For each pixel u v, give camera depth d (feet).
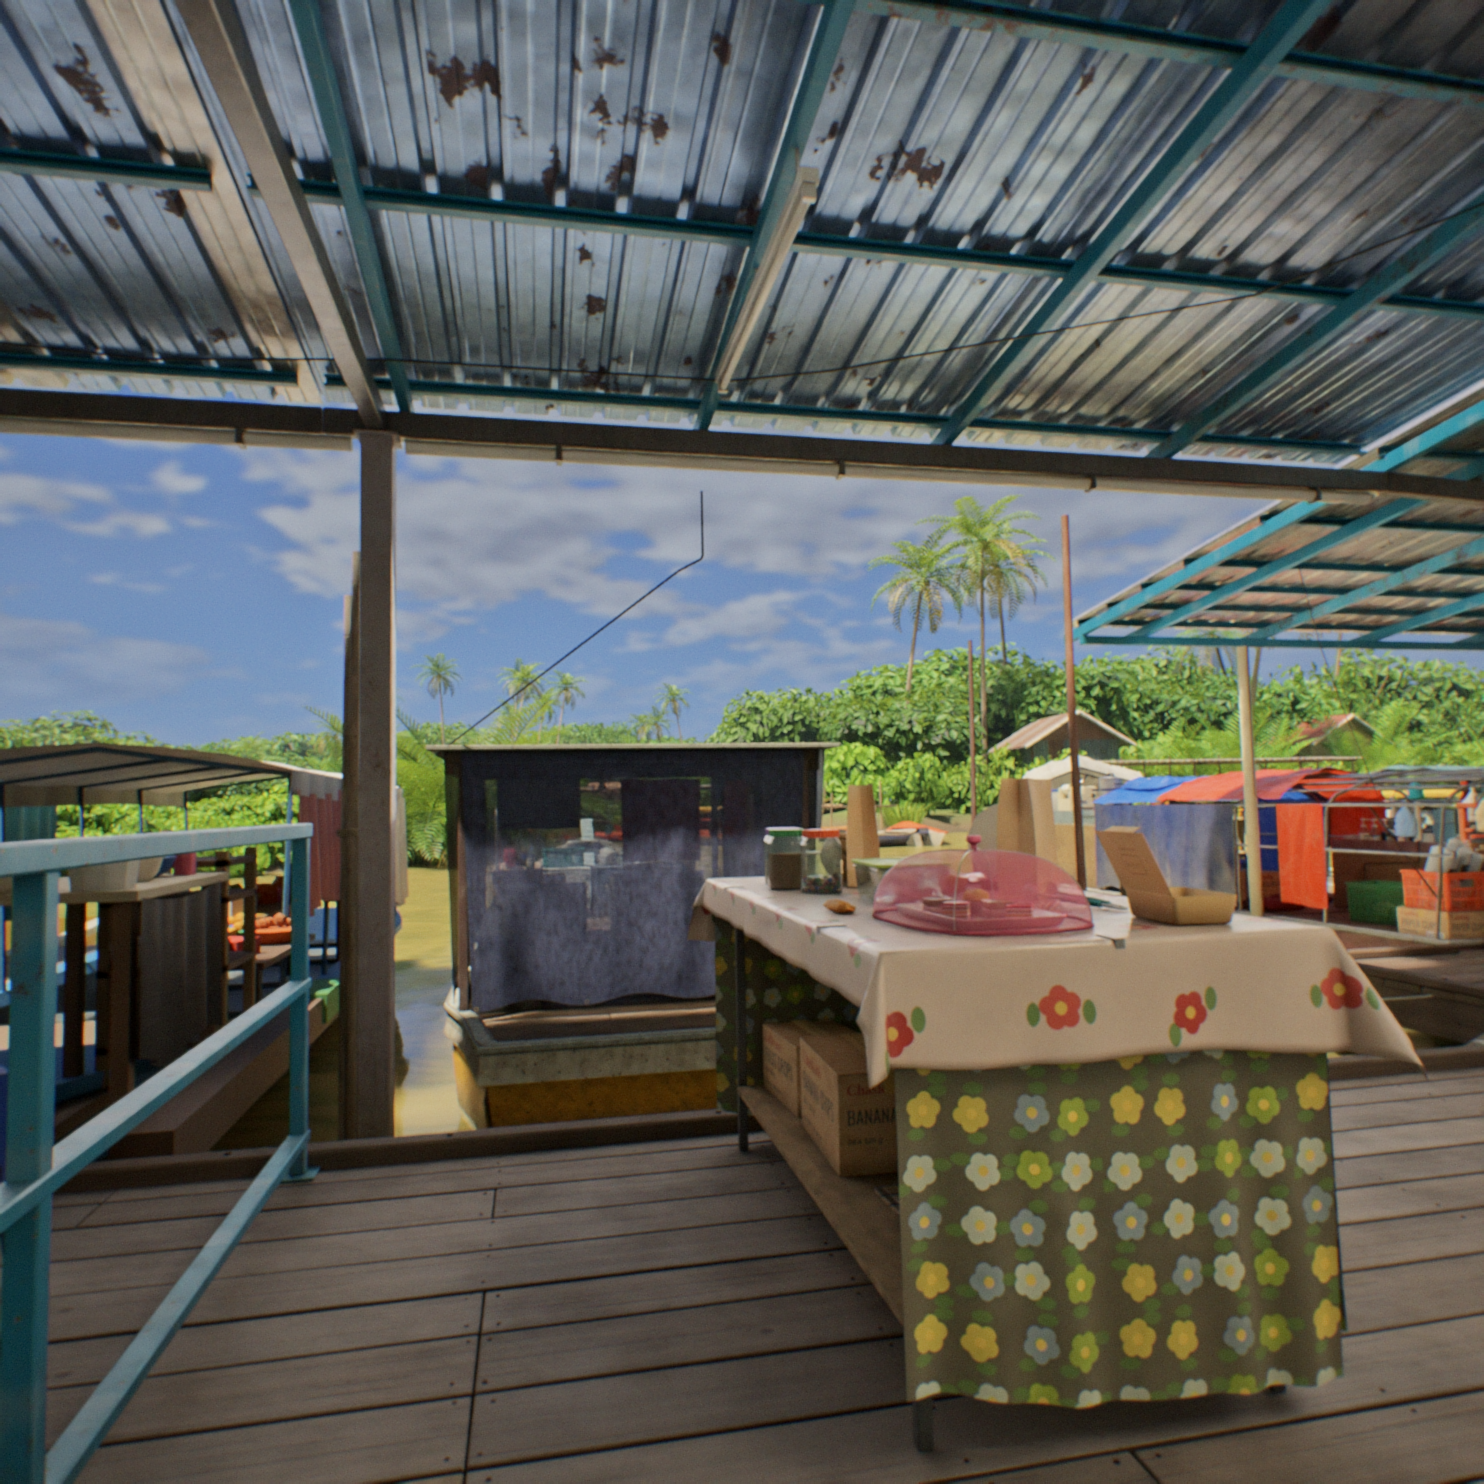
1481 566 22.148
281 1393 5.576
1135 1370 4.980
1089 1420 5.203
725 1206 8.046
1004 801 7.246
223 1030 6.955
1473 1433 5.027
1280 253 11.100
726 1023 9.684
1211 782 29.258
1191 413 14.776
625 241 10.481
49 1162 4.255
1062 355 12.973
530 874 15.409
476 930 15.194
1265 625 26.035
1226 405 13.671
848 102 8.885
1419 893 21.396
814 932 5.905
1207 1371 5.054
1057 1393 4.871
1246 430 15.393
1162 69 8.580
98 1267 7.177
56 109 8.490
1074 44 8.076
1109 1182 5.029
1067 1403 4.867
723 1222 7.739
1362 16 8.142
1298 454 16.184
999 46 8.275
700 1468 4.885
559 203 9.969
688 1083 13.718
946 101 8.813
